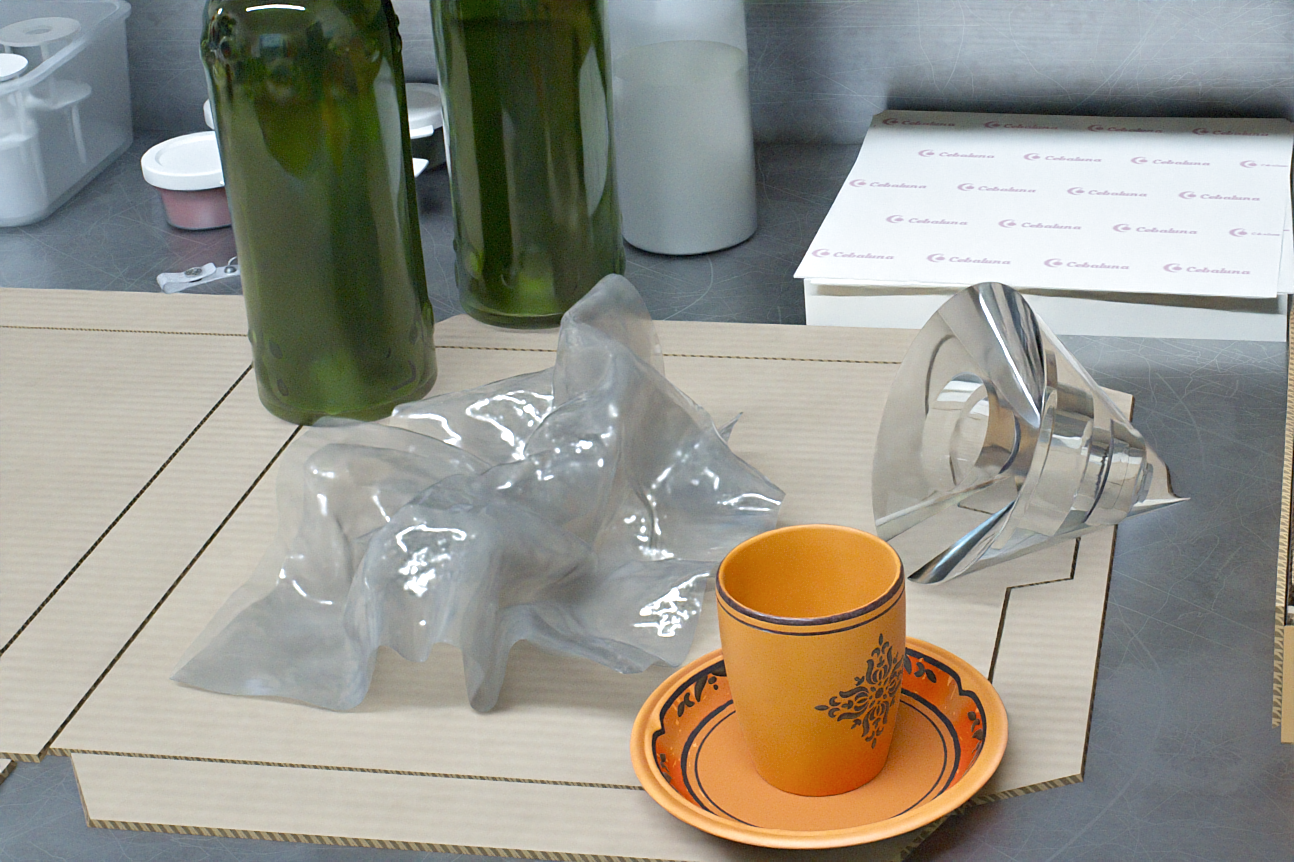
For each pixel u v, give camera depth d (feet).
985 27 4.334
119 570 3.136
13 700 2.868
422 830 2.611
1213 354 3.616
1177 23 4.278
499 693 2.847
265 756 2.746
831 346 3.668
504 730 2.777
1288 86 4.292
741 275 3.942
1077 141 4.205
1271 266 3.697
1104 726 2.758
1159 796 2.635
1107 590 3.015
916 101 4.408
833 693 2.525
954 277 3.703
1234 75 4.299
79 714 2.836
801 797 2.604
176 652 2.952
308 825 2.626
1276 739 2.722
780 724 2.550
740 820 2.570
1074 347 3.655
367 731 2.785
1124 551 3.108
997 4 4.314
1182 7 4.265
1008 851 2.557
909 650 2.792
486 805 2.648
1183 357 3.610
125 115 4.665
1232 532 3.141
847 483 3.279
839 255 3.795
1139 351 3.634
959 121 4.316
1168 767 2.682
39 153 4.308
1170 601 2.995
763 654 2.515
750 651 2.524
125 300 3.916
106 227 4.226
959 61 4.366
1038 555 3.089
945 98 4.398
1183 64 4.305
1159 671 2.855
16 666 2.935
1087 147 4.177
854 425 3.432
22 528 3.245
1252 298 3.627
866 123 4.440
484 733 2.773
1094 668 2.850
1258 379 3.536
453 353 3.693
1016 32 4.329
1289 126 4.233
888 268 3.743
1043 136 4.233
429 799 2.662
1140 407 3.469
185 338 3.776
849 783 2.601
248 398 3.578
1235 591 3.010
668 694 2.721
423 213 4.233
